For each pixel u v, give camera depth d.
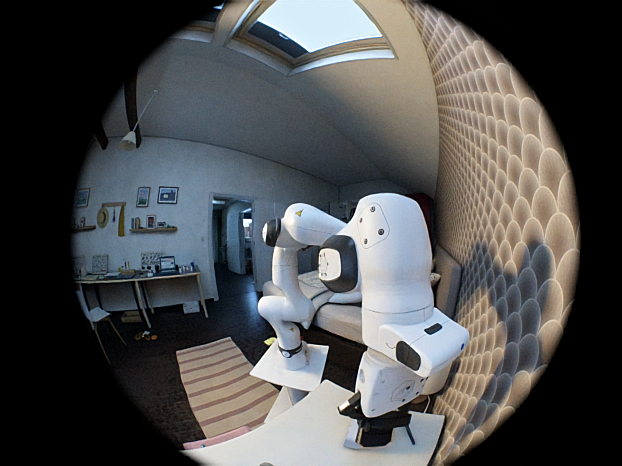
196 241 2.125
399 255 0.128
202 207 2.189
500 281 0.198
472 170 0.375
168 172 1.540
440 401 0.242
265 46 0.509
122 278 0.670
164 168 1.456
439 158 1.201
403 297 0.124
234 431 0.192
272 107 1.584
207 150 2.081
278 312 0.558
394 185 4.403
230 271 4.682
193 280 2.045
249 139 2.312
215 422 0.302
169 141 1.384
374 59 0.434
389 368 0.118
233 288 3.152
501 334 0.126
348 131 2.110
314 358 0.655
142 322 0.886
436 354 0.072
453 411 0.120
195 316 1.662
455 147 0.527
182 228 1.899
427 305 0.119
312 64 0.709
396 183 4.355
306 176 4.344
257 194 3.133
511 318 0.111
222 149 2.334
